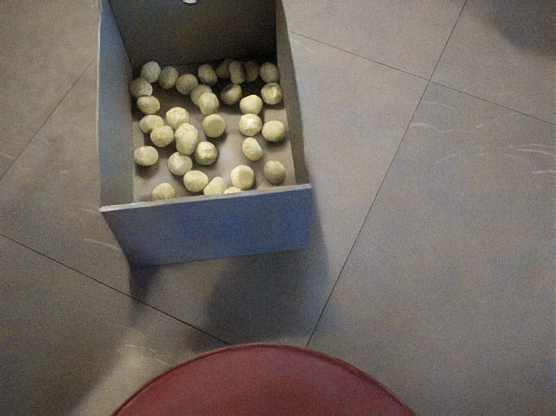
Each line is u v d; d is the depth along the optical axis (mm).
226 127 1213
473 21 1332
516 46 1299
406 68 1277
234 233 1005
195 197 896
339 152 1186
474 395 975
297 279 1069
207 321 1038
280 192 899
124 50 1218
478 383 984
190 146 1130
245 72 1206
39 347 1022
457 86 1253
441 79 1262
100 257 1094
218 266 1083
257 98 1199
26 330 1036
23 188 1161
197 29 1206
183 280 1072
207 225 967
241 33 1229
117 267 1085
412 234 1104
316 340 1020
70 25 1347
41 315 1047
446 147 1187
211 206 913
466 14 1342
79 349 1020
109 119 1036
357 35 1320
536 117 1215
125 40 1210
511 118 1215
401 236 1103
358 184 1153
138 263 1067
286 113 1214
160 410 531
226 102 1216
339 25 1334
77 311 1049
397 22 1335
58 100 1254
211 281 1070
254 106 1192
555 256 1080
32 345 1024
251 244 1051
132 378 996
